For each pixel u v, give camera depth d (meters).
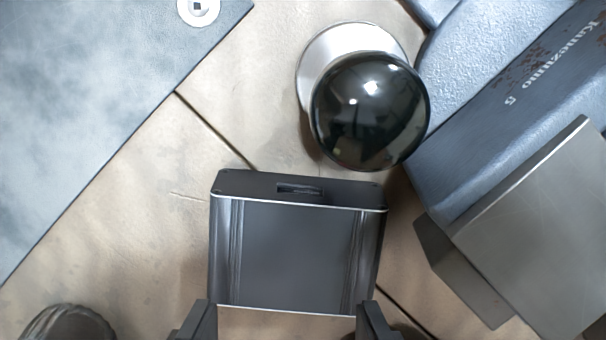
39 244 0.303
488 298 0.221
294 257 0.262
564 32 0.219
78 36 0.259
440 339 0.325
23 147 0.279
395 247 0.303
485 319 0.225
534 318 0.204
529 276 0.197
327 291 0.269
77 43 0.260
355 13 0.261
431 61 0.251
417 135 0.195
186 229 0.299
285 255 0.262
